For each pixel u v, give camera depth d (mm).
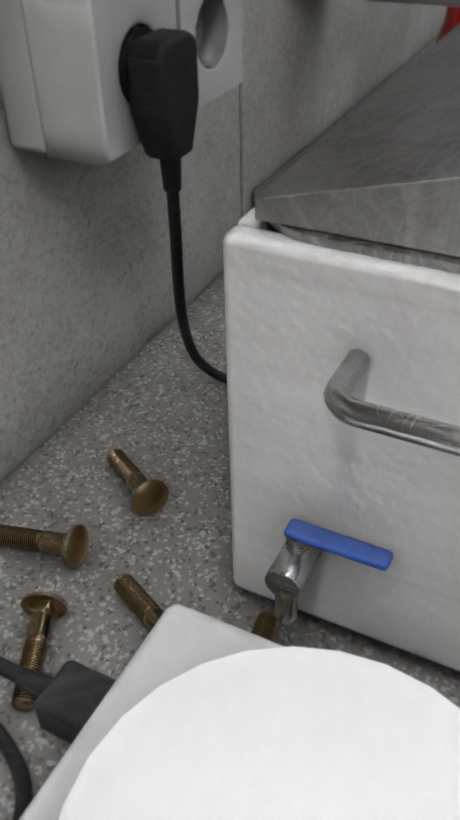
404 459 301
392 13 924
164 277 605
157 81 377
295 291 281
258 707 249
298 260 274
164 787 230
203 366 549
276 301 288
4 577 424
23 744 348
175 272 465
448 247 253
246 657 264
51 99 387
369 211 259
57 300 492
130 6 376
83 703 309
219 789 229
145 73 377
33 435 507
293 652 265
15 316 460
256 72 653
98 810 225
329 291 275
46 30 366
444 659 355
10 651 387
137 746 240
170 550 436
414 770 232
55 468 492
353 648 383
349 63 840
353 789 228
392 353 277
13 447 491
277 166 742
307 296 280
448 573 324
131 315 576
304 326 288
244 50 624
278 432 324
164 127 391
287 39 689
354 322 277
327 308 279
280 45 680
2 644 390
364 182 259
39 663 368
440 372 272
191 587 415
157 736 242
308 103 769
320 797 226
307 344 292
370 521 328
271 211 276
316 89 778
